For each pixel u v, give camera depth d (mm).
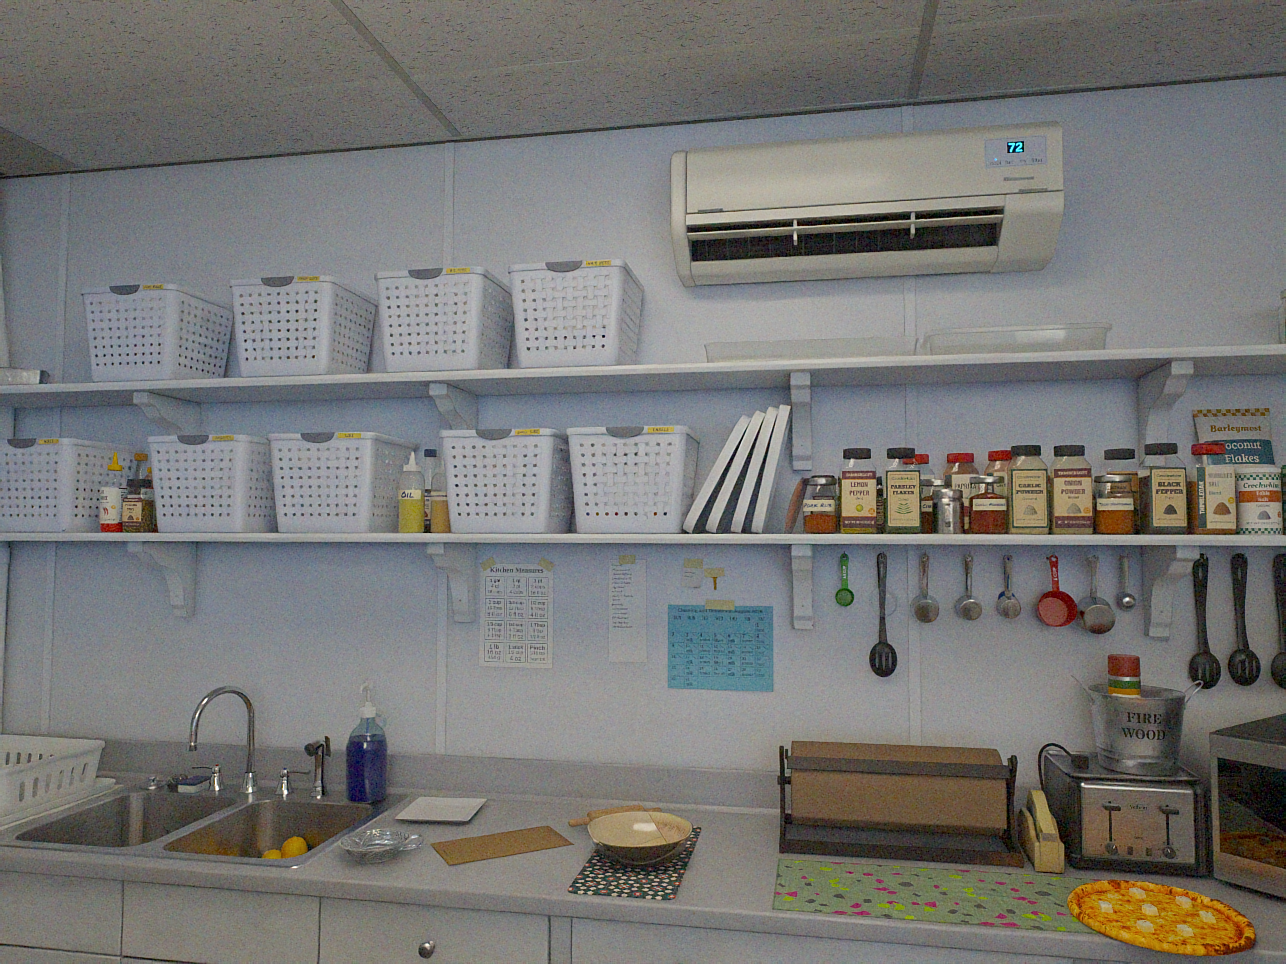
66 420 2742
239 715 2585
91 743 2481
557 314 2195
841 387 2328
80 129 2506
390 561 2527
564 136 2502
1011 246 2139
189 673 2621
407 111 2395
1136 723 1934
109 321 2529
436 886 1798
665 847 1847
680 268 2293
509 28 2003
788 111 2381
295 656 2563
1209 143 2200
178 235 2707
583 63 2146
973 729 2225
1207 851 1841
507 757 2435
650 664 2379
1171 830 1858
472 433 2204
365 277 2588
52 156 2678
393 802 2359
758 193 2174
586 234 2475
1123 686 2002
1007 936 1597
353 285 2593
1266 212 2169
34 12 1947
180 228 2707
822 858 1962
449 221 2546
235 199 2678
